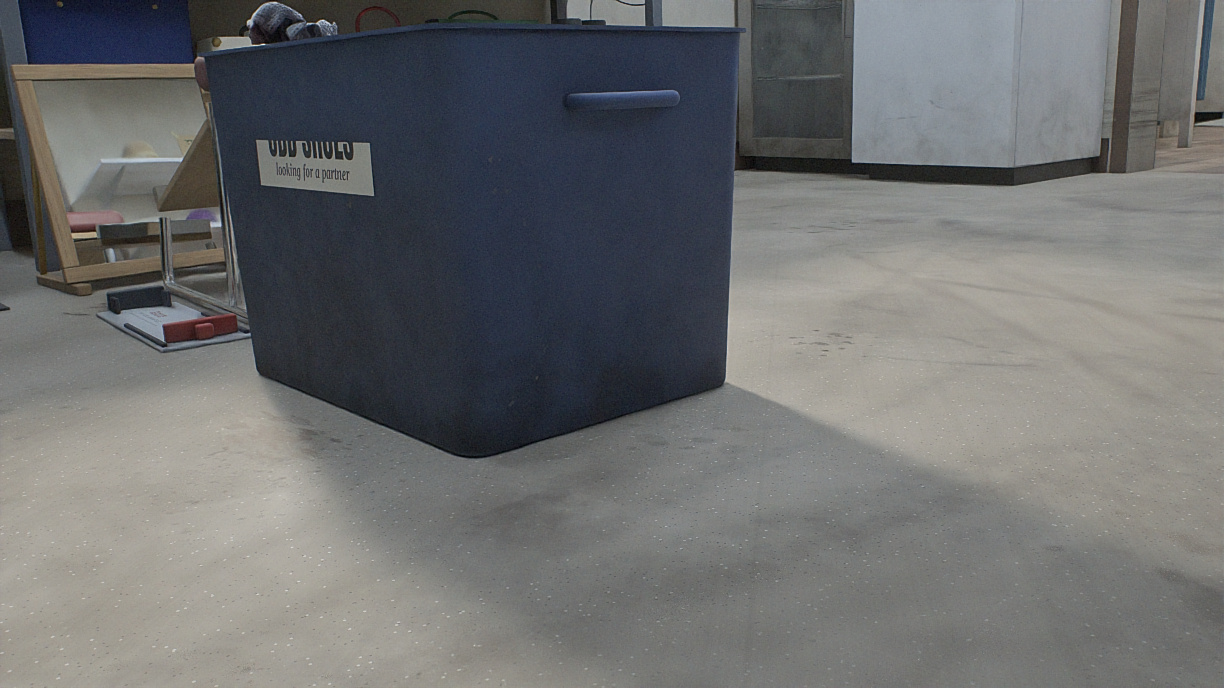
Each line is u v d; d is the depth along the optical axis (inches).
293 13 60.59
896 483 35.86
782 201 124.37
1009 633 25.94
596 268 41.63
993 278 71.87
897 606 27.46
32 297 77.90
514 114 37.67
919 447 39.29
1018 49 127.05
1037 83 131.00
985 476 36.21
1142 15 139.02
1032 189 127.46
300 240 46.24
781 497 34.99
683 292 45.23
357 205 41.71
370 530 33.52
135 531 34.13
